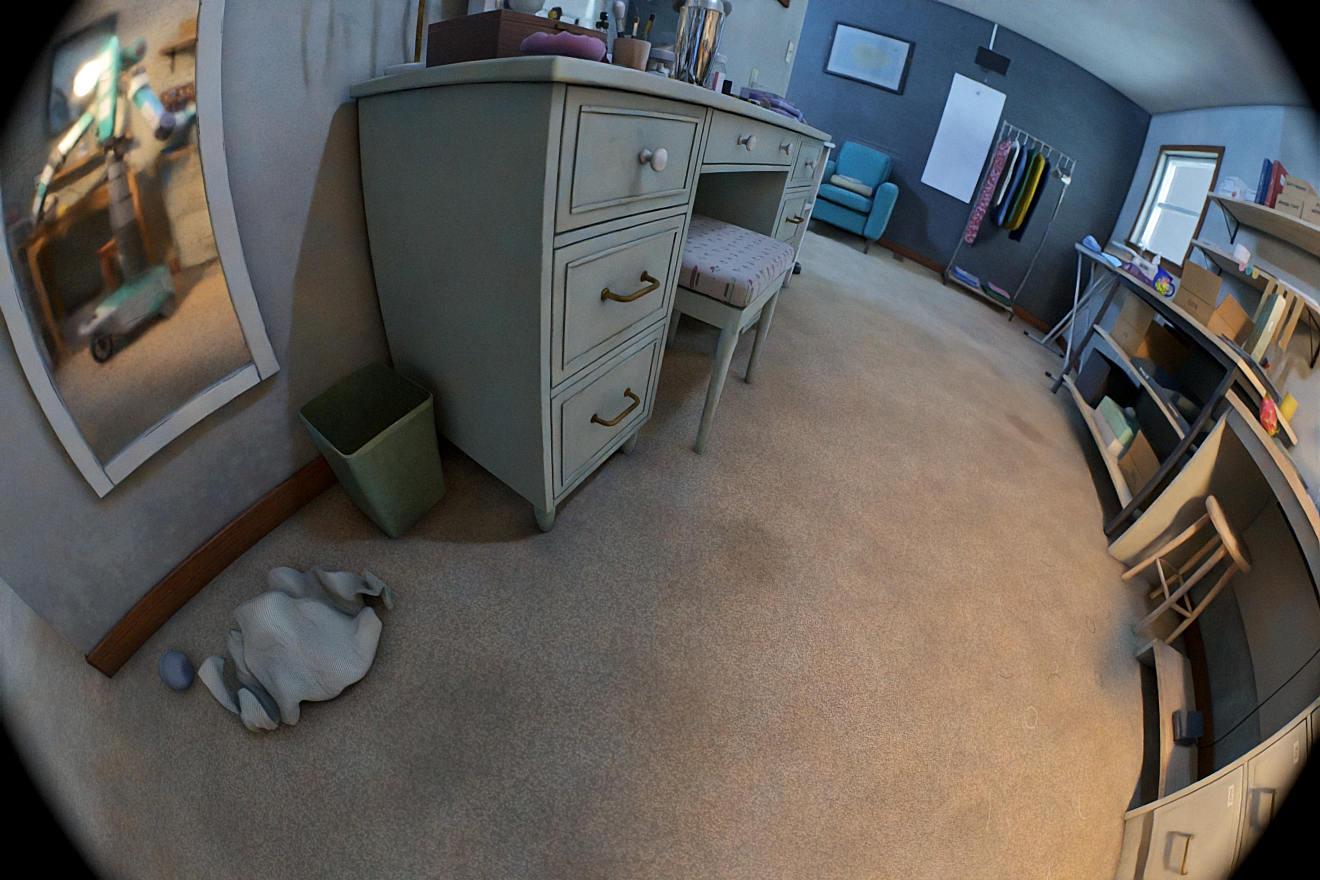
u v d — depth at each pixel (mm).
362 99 432
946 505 1040
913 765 527
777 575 814
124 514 321
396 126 427
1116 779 390
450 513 791
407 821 370
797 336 1621
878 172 2899
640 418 894
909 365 1646
